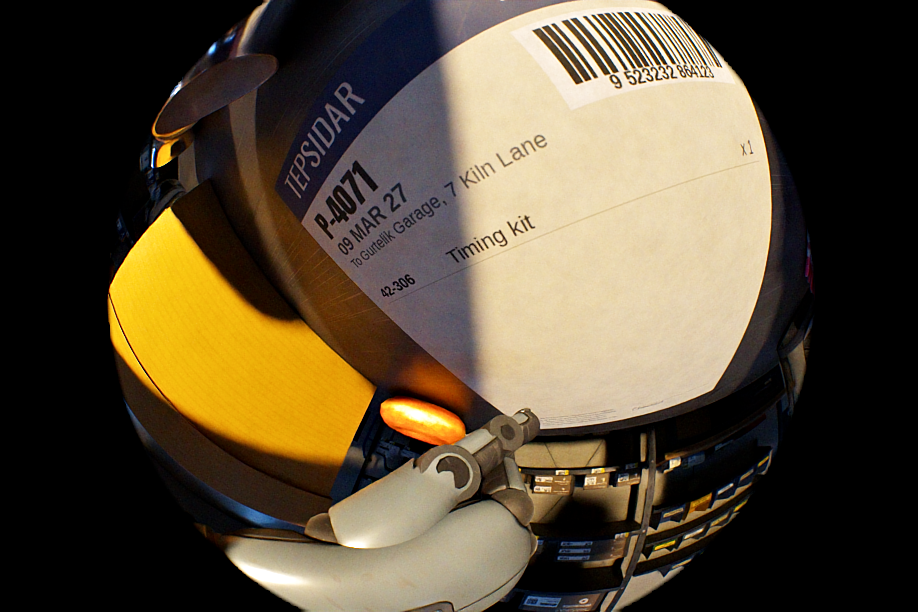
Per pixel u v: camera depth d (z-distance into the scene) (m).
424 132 0.053
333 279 0.114
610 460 0.913
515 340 0.106
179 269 0.063
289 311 0.159
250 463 0.081
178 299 0.062
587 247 0.065
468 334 0.112
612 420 0.155
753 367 0.058
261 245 0.114
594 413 0.148
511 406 0.167
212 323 0.091
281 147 0.061
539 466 1.149
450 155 0.057
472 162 0.057
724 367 0.073
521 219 0.065
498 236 0.072
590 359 0.102
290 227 0.094
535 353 0.109
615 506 0.641
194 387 0.062
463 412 0.213
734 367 0.070
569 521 0.722
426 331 0.121
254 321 0.127
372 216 0.078
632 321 0.078
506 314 0.096
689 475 0.440
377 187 0.069
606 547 0.315
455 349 0.125
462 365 0.137
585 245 0.064
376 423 2.020
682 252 0.051
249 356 0.117
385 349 0.154
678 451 0.442
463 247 0.078
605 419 0.155
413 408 0.194
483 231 0.072
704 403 0.112
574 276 0.073
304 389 0.156
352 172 0.066
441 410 0.202
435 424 0.186
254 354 0.122
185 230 0.065
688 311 0.063
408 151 0.058
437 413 0.196
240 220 0.103
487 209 0.066
